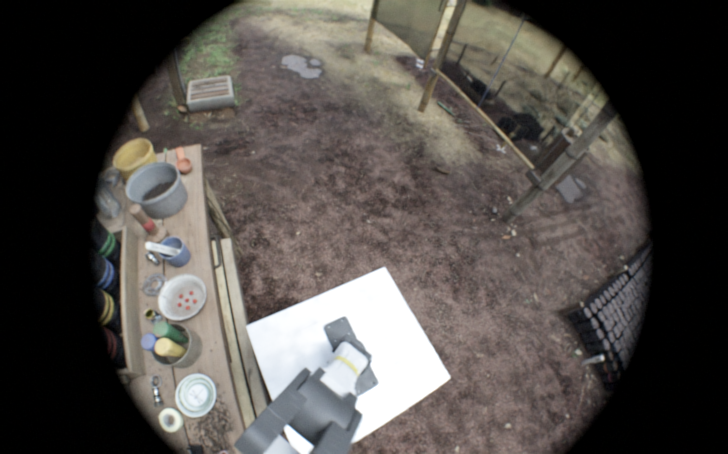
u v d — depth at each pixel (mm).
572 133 2365
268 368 585
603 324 1584
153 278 620
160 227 665
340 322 667
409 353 670
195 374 520
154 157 756
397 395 611
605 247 2304
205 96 2078
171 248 633
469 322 1593
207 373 547
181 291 623
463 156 2509
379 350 659
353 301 713
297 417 245
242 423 516
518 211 2005
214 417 503
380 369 635
